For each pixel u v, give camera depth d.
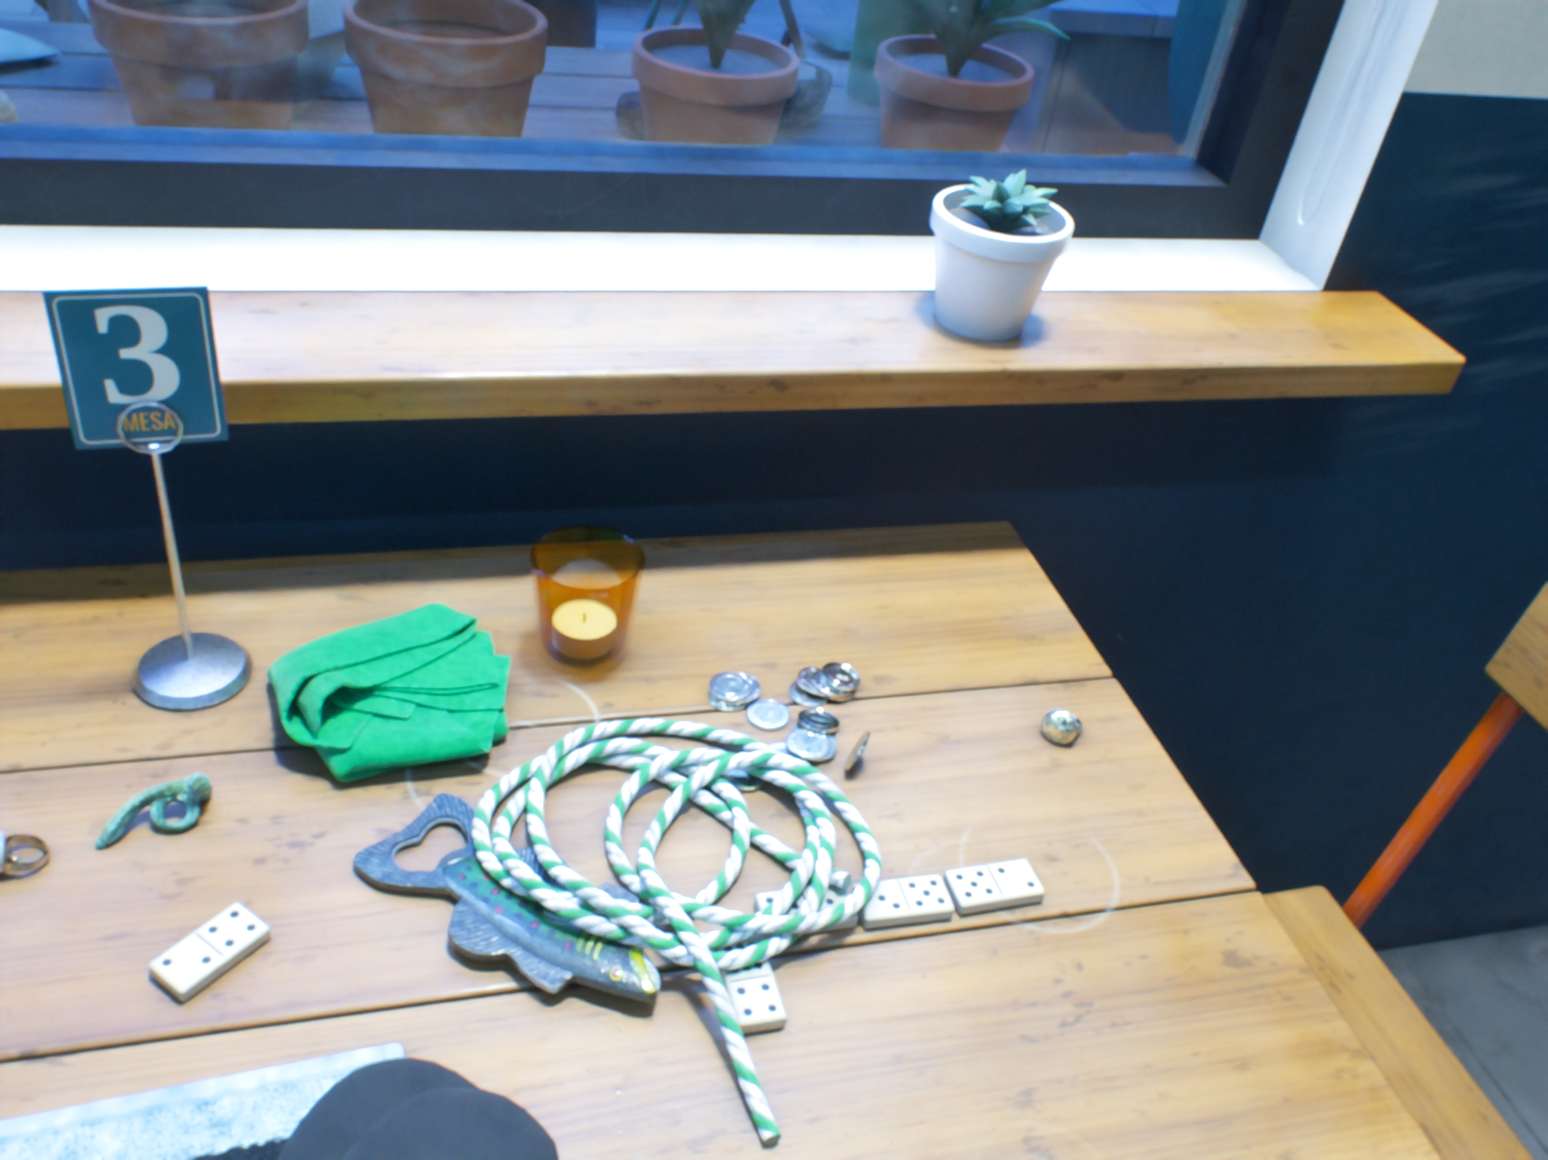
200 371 0.660
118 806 0.686
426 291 0.853
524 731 0.763
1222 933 0.706
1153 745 0.818
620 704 0.790
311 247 0.881
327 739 0.710
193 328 0.646
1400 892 1.619
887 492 1.045
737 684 0.806
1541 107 0.976
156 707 0.744
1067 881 0.722
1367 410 1.118
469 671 0.769
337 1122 0.560
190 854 0.668
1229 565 1.192
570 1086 0.592
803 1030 0.629
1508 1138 0.966
